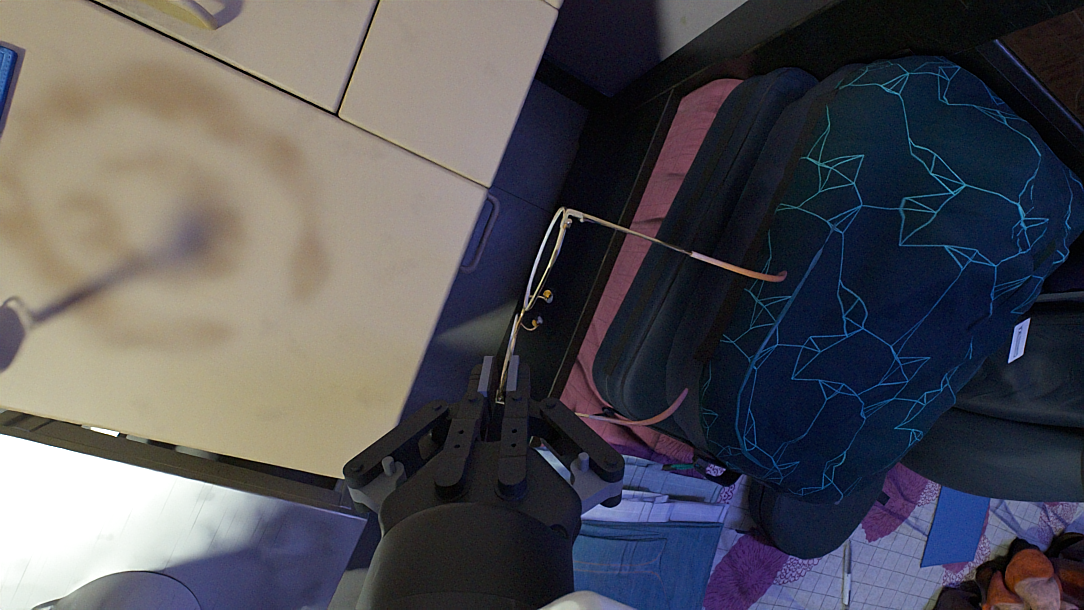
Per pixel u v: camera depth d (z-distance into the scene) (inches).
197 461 22.22
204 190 13.61
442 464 7.54
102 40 12.35
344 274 15.17
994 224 12.05
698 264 18.06
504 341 37.90
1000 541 34.46
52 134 12.37
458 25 14.95
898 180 12.89
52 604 19.72
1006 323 13.57
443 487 7.17
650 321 18.10
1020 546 33.77
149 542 20.73
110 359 13.61
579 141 38.61
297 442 15.61
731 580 26.42
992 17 13.50
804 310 13.23
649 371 18.25
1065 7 12.48
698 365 14.91
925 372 13.41
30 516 19.20
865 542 29.56
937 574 32.65
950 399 14.63
